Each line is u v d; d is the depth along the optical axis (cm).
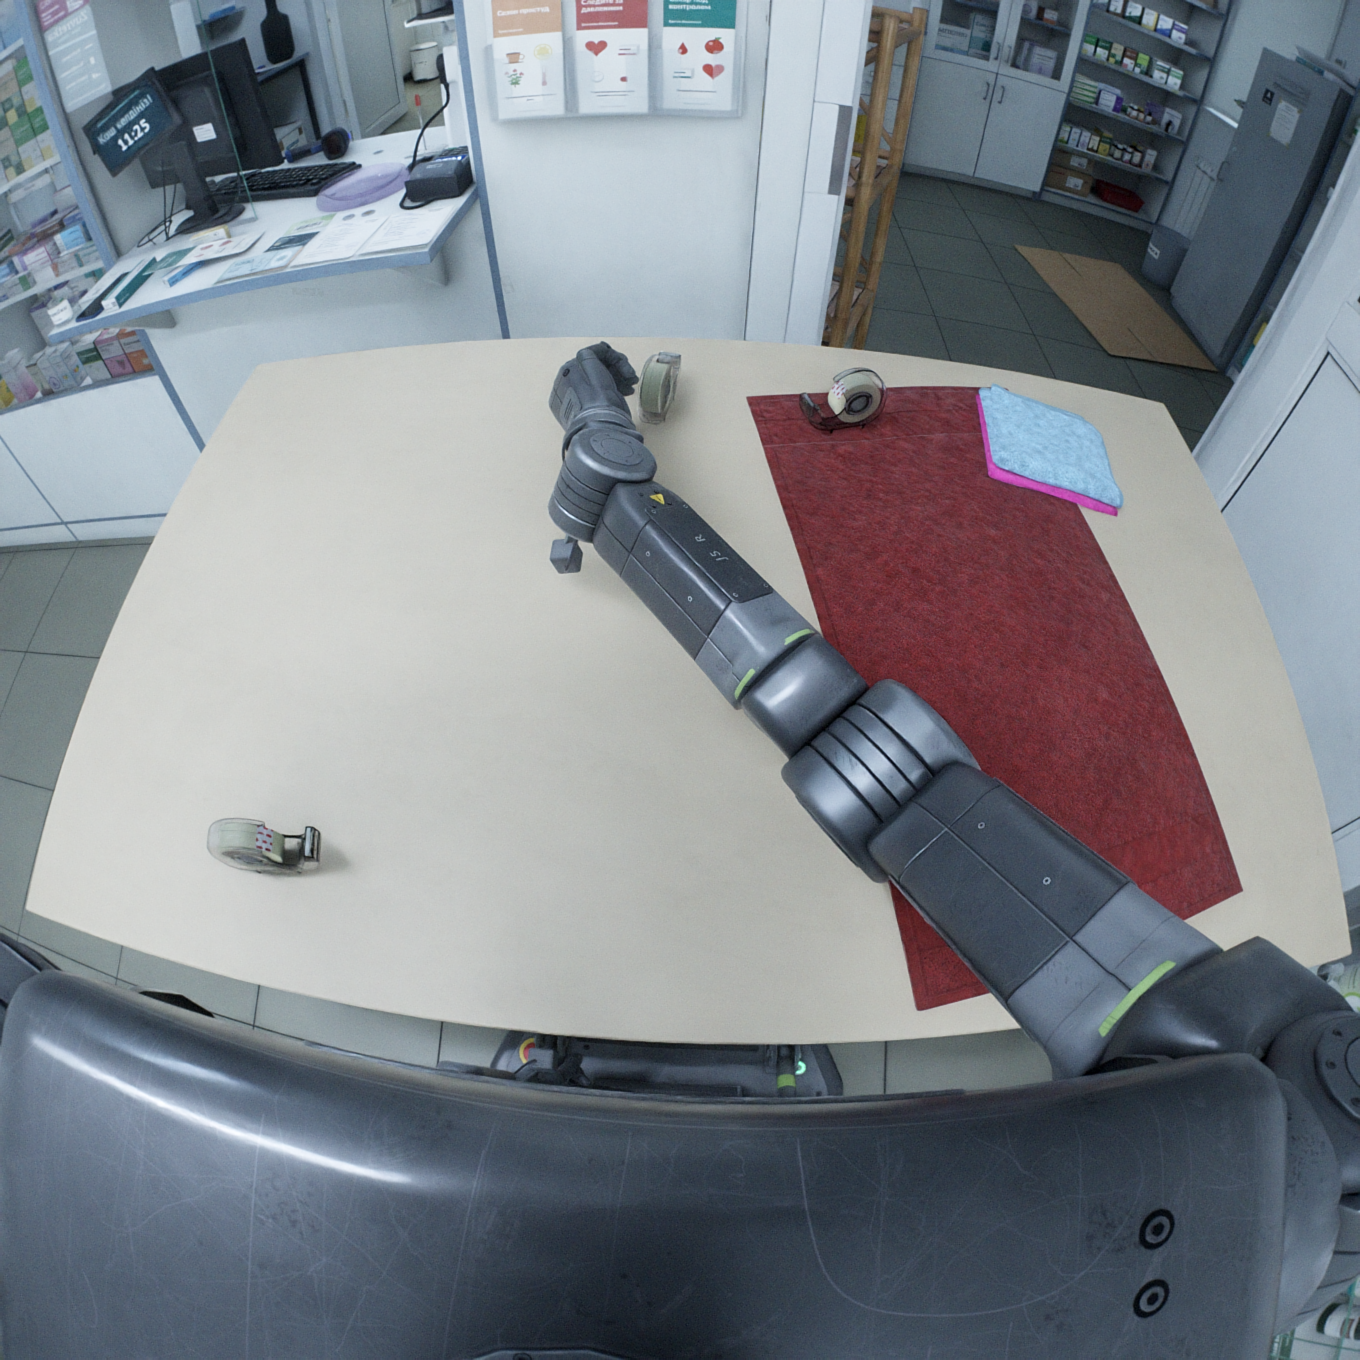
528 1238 8.4
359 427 78.2
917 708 39.0
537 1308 7.7
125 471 149.9
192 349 119.0
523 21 68.6
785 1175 9.3
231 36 236.1
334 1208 8.3
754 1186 9.2
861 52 73.5
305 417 79.7
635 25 69.8
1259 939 20.3
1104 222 308.2
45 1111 8.1
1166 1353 6.3
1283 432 99.0
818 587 66.4
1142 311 251.7
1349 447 81.7
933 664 62.6
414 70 434.3
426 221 88.1
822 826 40.1
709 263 108.9
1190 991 18.3
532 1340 7.4
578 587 66.4
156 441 141.7
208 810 54.1
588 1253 8.4
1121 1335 6.8
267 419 79.9
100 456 143.9
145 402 130.2
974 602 66.1
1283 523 102.4
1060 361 222.2
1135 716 60.2
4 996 13.2
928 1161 9.3
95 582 166.2
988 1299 7.7
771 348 86.0
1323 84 113.3
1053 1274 7.8
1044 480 73.2
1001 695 61.1
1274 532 105.3
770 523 70.7
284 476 74.3
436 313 117.9
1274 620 106.7
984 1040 116.1
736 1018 48.0
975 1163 9.2
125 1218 7.3
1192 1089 9.7
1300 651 99.2
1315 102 122.2
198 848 52.3
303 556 68.2
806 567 67.6
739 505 71.8
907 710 39.2
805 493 72.4
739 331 121.1
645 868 53.6
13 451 137.0
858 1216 8.8
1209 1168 8.4
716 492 72.7
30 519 164.0
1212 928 50.0
